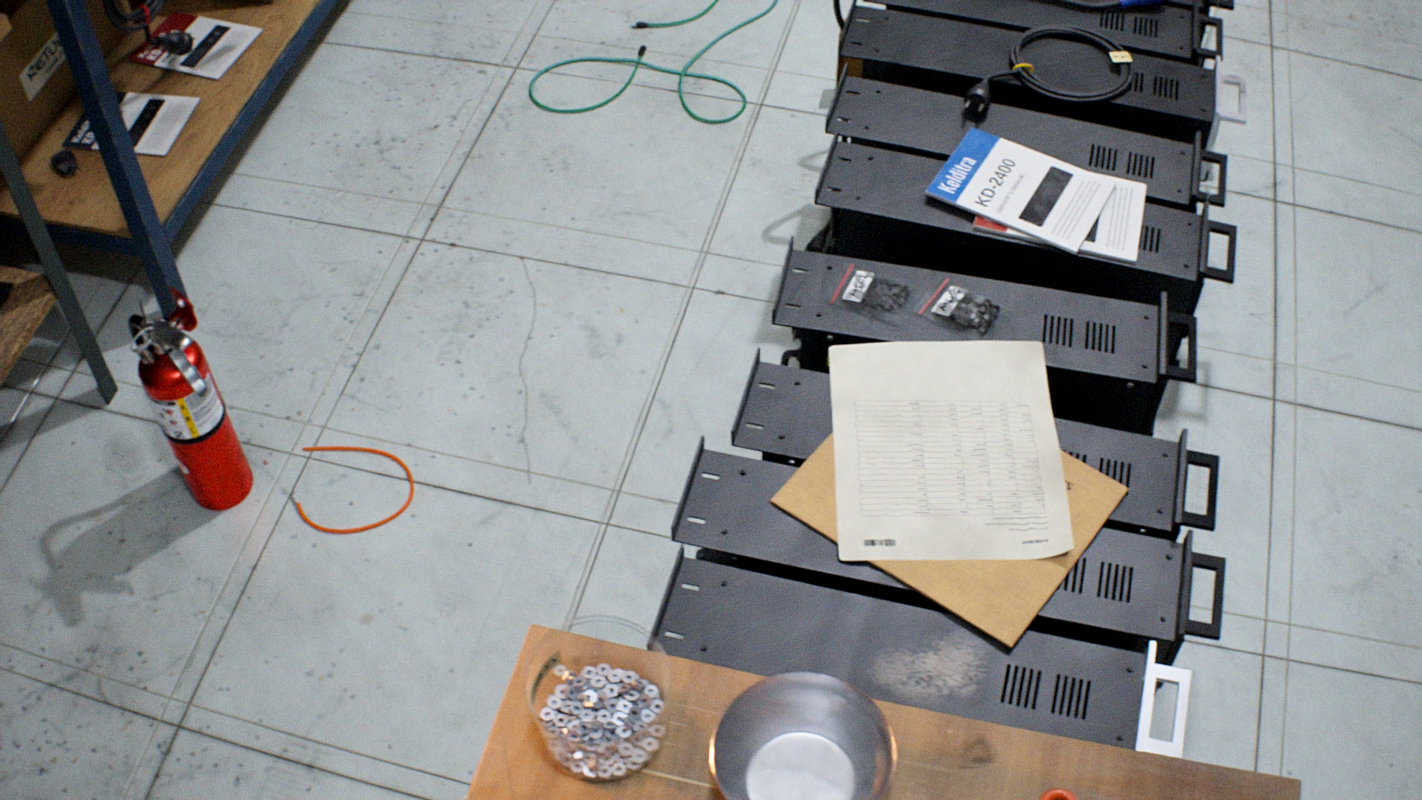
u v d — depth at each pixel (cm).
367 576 221.5
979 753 113.5
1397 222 271.1
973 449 175.6
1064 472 173.8
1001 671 158.1
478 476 233.3
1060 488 171.4
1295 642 214.3
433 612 217.8
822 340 189.2
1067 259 197.4
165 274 243.8
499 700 208.9
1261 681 210.4
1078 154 209.3
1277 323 254.3
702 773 112.5
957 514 170.1
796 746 113.8
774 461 177.1
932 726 115.0
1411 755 201.9
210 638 214.2
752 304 256.0
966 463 174.4
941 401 180.6
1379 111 291.9
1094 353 186.1
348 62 298.1
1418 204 274.4
